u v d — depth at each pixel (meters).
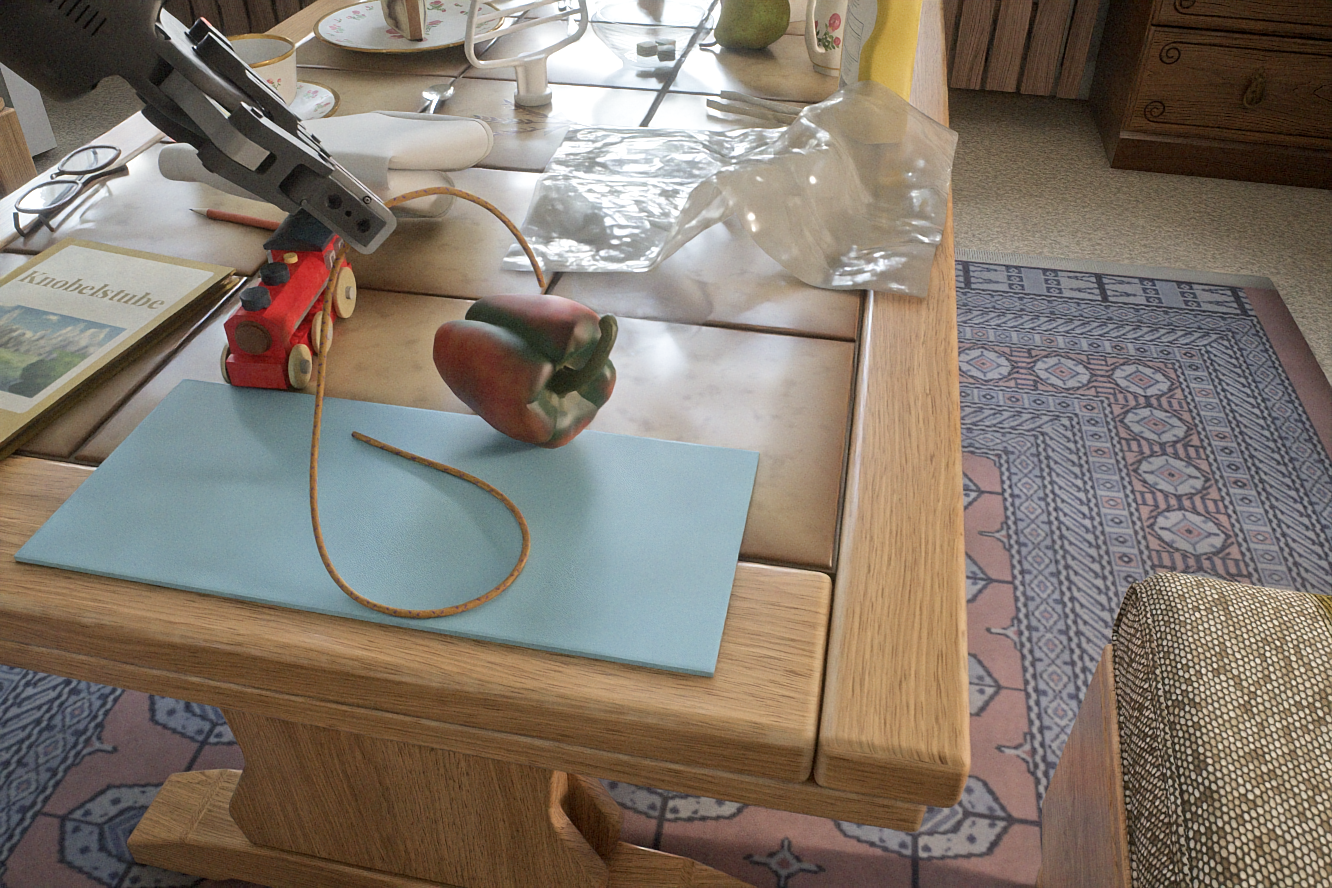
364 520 0.510
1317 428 1.513
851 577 0.485
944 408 0.589
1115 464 1.446
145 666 0.478
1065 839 0.803
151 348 0.637
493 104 0.957
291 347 0.598
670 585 0.477
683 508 0.518
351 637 0.456
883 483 0.538
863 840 0.999
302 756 0.805
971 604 1.240
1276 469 1.439
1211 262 1.924
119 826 1.005
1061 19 2.245
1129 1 2.244
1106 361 1.648
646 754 0.439
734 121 0.925
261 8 2.593
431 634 0.458
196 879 0.963
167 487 0.529
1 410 0.570
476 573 0.483
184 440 0.559
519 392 0.505
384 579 0.479
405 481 0.534
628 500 0.523
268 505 0.519
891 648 0.452
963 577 0.488
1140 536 1.332
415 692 0.446
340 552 0.493
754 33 1.048
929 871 0.974
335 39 1.063
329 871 0.900
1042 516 1.362
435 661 0.446
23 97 2.189
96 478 0.534
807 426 0.576
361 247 0.462
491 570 0.484
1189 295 1.813
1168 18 2.034
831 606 0.481
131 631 0.463
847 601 0.474
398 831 0.844
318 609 0.466
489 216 0.777
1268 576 1.276
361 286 0.698
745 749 0.424
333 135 0.648
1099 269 1.884
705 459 0.548
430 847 0.849
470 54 0.887
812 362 0.626
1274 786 0.563
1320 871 0.522
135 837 0.952
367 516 0.513
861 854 0.988
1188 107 2.125
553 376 0.528
